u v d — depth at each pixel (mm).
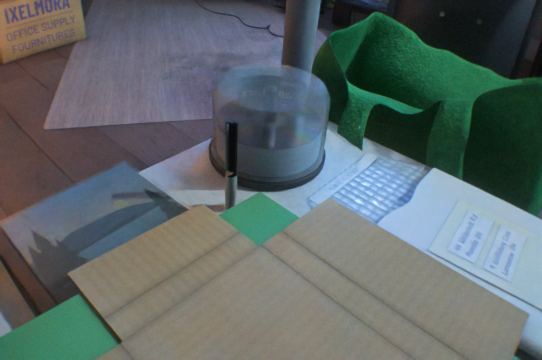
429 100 619
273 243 325
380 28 651
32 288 279
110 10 1602
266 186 413
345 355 250
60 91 1021
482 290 309
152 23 1499
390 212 405
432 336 269
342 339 259
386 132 602
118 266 286
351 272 309
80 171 770
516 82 603
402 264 324
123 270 284
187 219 337
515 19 709
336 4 1614
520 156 478
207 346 244
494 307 295
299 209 399
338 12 1622
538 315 297
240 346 246
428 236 362
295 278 297
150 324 251
